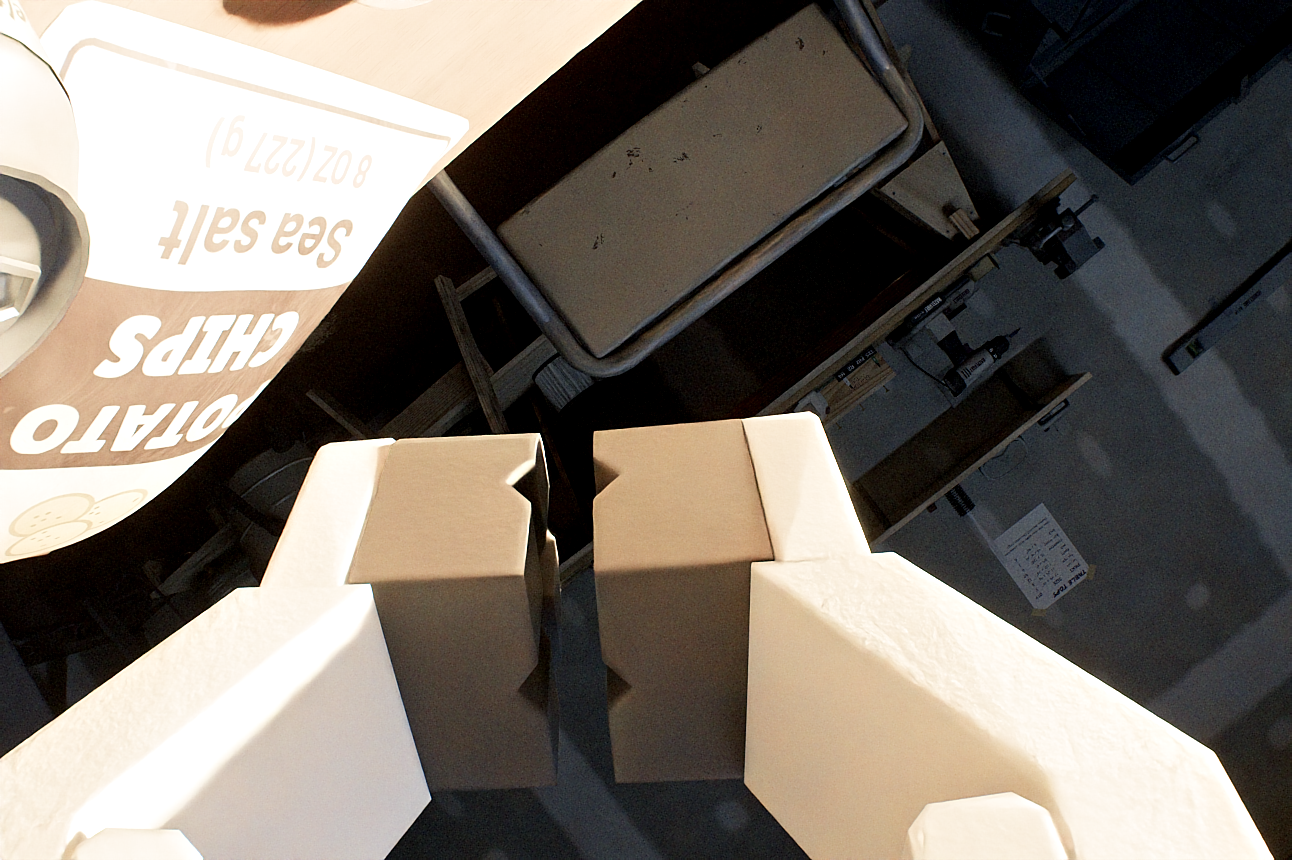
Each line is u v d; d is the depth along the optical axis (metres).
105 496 0.317
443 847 3.282
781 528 0.052
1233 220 2.748
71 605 2.813
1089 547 2.848
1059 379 2.871
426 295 2.691
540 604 0.057
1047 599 2.874
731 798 3.075
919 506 2.735
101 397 0.266
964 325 2.933
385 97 0.296
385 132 0.305
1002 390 2.908
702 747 0.057
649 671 0.054
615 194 0.935
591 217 0.936
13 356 0.132
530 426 3.216
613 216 0.937
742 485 0.056
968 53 2.924
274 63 0.245
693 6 2.177
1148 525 2.809
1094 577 2.844
